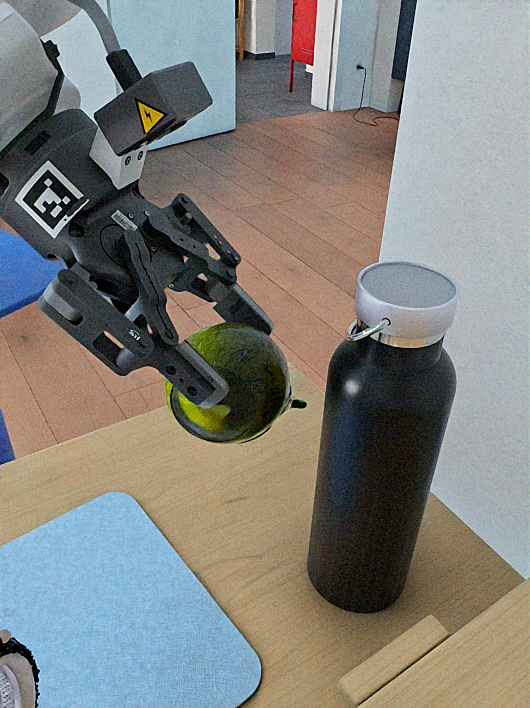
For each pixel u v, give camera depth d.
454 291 0.318
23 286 0.821
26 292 0.808
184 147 3.593
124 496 0.511
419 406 0.325
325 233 2.683
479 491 1.147
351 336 0.320
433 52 0.944
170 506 0.507
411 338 0.312
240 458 0.553
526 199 0.881
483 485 1.133
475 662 0.281
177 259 0.366
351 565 0.405
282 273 2.381
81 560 0.460
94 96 2.502
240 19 5.479
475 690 0.271
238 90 4.734
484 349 1.033
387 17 4.053
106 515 0.495
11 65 0.273
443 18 0.910
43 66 0.296
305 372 1.877
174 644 0.410
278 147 3.631
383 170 3.349
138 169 0.338
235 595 0.443
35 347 1.951
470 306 1.032
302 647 0.413
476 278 1.003
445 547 0.481
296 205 2.929
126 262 0.334
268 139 3.752
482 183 0.938
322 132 3.893
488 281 0.983
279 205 2.924
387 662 0.283
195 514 0.501
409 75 0.997
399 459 0.345
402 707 0.264
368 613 0.434
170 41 3.306
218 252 0.401
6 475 0.531
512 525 1.099
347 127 3.995
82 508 0.500
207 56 3.509
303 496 0.519
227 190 3.064
